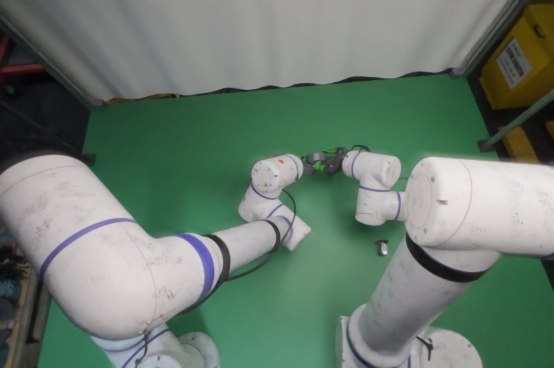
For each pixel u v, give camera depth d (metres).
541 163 2.104
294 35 1.127
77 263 0.296
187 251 0.386
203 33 1.098
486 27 1.175
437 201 0.317
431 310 0.453
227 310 1.021
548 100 0.919
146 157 1.266
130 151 1.280
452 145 1.235
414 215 0.373
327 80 1.362
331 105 1.335
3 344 1.622
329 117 1.311
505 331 0.966
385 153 1.232
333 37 1.136
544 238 0.304
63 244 0.304
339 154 1.024
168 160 1.256
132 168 1.248
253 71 1.281
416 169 0.381
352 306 1.012
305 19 1.071
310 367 0.947
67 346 0.996
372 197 0.875
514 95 2.056
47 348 0.995
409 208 0.393
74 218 0.321
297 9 1.026
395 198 0.882
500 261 1.051
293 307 1.017
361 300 1.018
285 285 1.046
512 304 0.996
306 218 1.137
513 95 2.061
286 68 1.274
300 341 0.977
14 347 1.632
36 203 0.323
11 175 0.338
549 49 1.743
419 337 0.722
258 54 1.206
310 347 0.969
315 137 1.274
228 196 1.183
